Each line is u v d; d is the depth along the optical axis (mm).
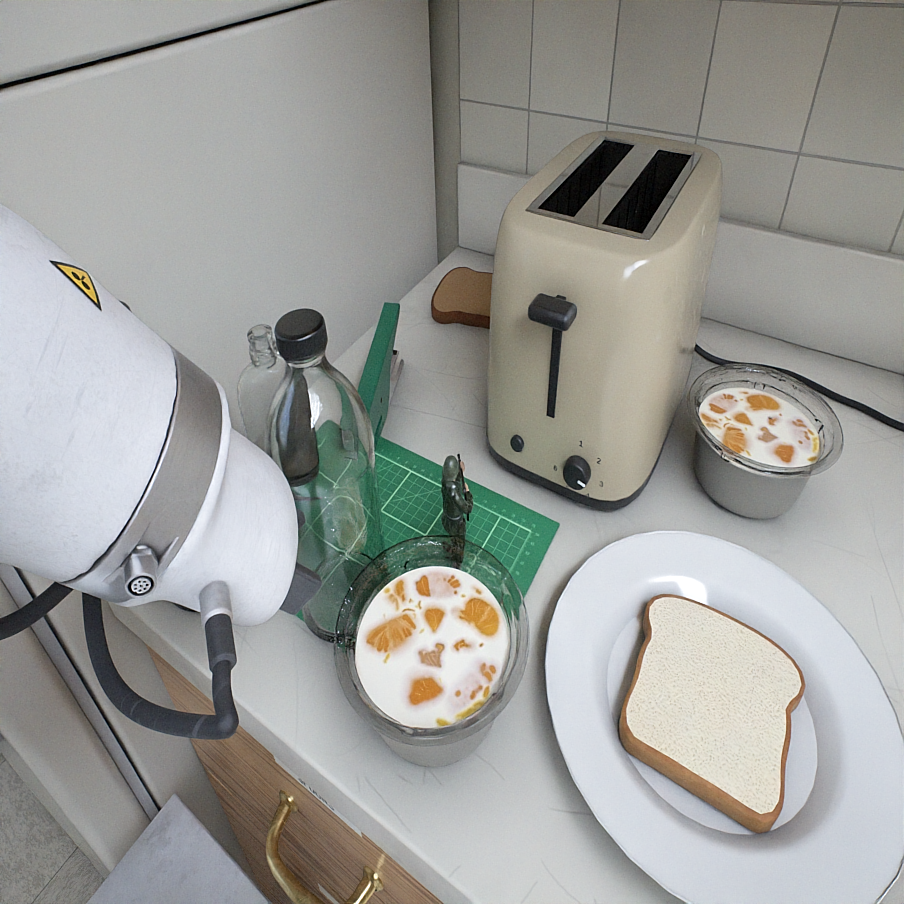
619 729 381
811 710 388
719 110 633
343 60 628
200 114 498
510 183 794
